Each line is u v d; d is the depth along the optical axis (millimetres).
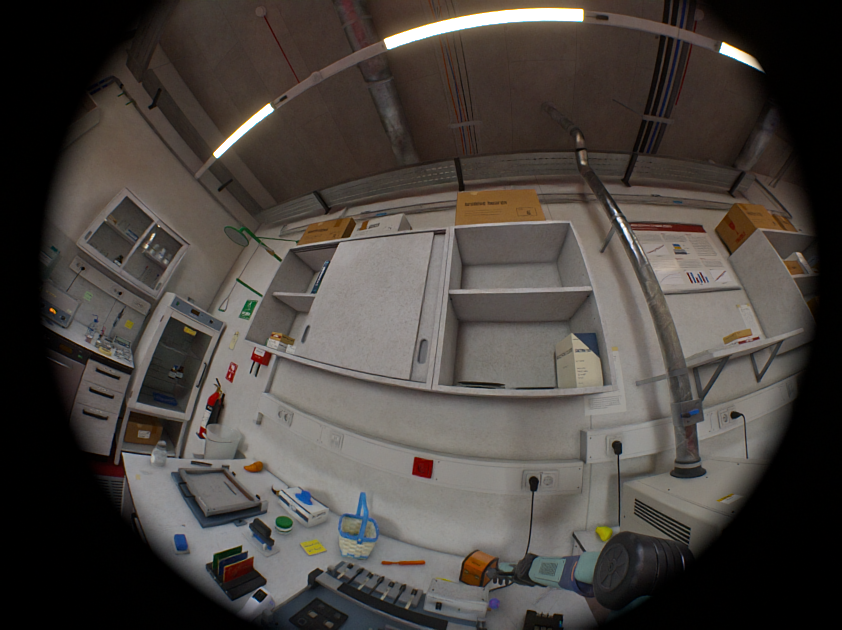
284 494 562
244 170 2334
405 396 920
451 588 232
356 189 1826
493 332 968
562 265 975
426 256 945
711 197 944
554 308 798
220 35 839
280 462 802
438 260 941
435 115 1775
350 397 973
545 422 697
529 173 1452
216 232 2033
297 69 1352
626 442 486
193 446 898
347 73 1439
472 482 586
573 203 1323
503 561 388
